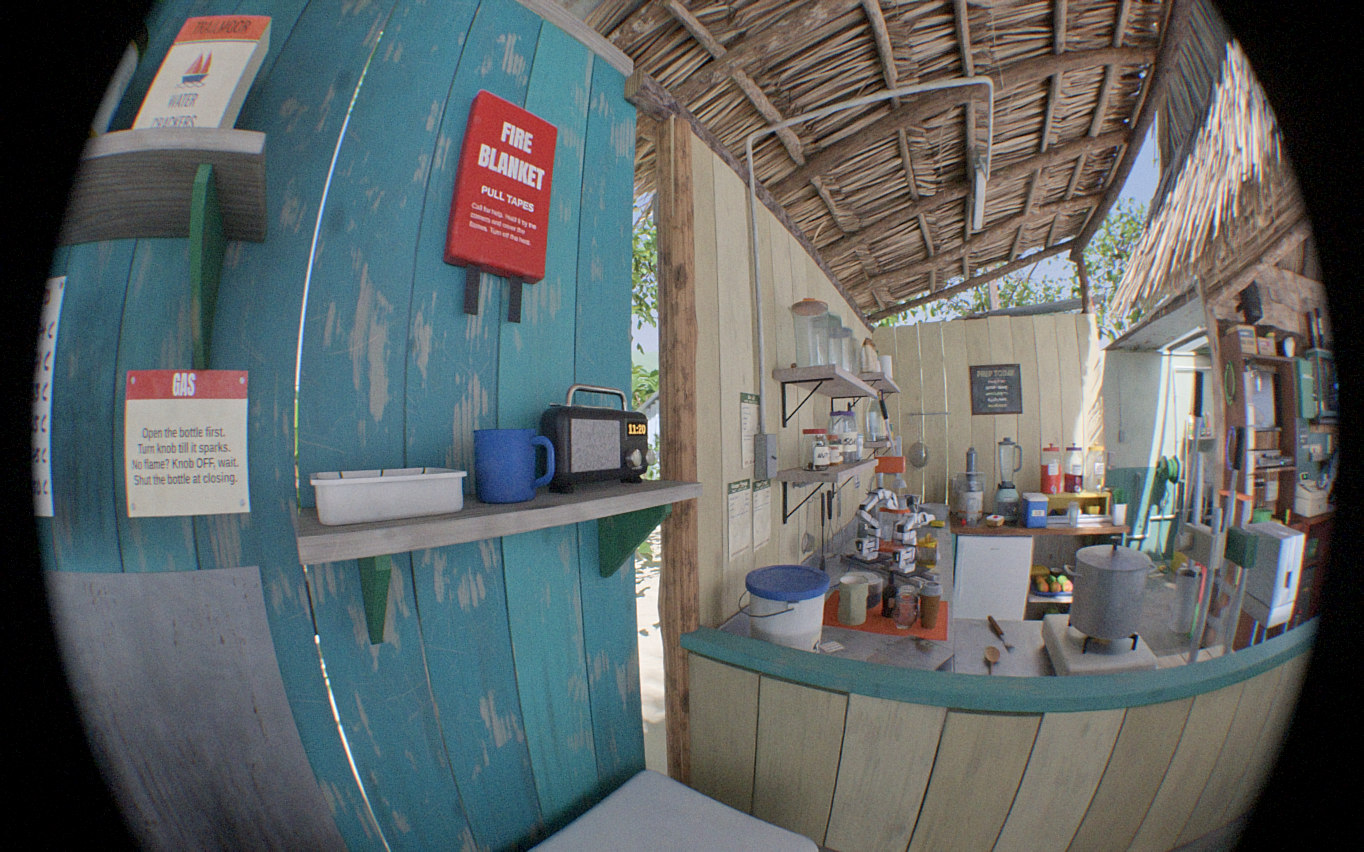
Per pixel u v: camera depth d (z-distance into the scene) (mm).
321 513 274
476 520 382
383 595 342
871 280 2479
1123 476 2844
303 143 299
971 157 1318
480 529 385
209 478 235
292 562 333
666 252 912
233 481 266
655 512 691
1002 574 2020
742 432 1148
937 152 1405
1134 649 448
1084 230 1720
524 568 642
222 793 144
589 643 753
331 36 275
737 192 1178
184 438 202
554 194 686
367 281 421
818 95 1127
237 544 267
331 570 379
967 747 519
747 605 1182
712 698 865
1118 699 326
